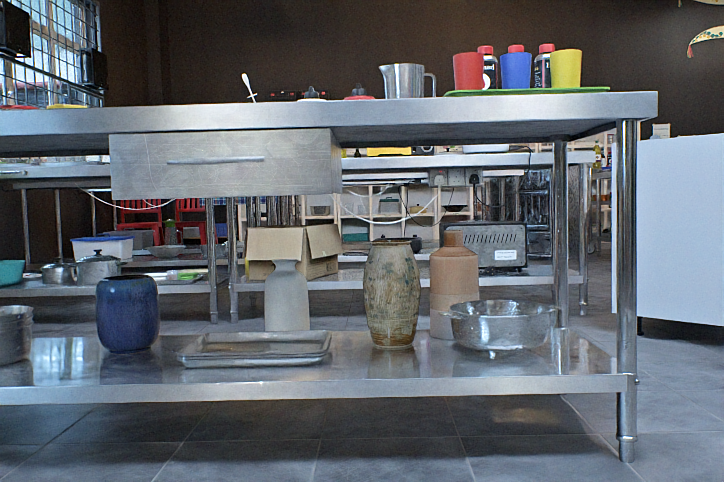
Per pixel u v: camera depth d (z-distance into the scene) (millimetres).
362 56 8373
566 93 1432
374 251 1732
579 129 1767
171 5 8370
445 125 1587
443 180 3307
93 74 6074
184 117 1376
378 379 1434
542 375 1430
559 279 1920
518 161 3160
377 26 8345
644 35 8297
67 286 3318
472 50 8345
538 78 1802
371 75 8387
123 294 1710
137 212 6977
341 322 3220
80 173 3199
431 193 8464
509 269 3565
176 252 4992
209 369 1559
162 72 8106
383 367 1535
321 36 8365
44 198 5463
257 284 3247
